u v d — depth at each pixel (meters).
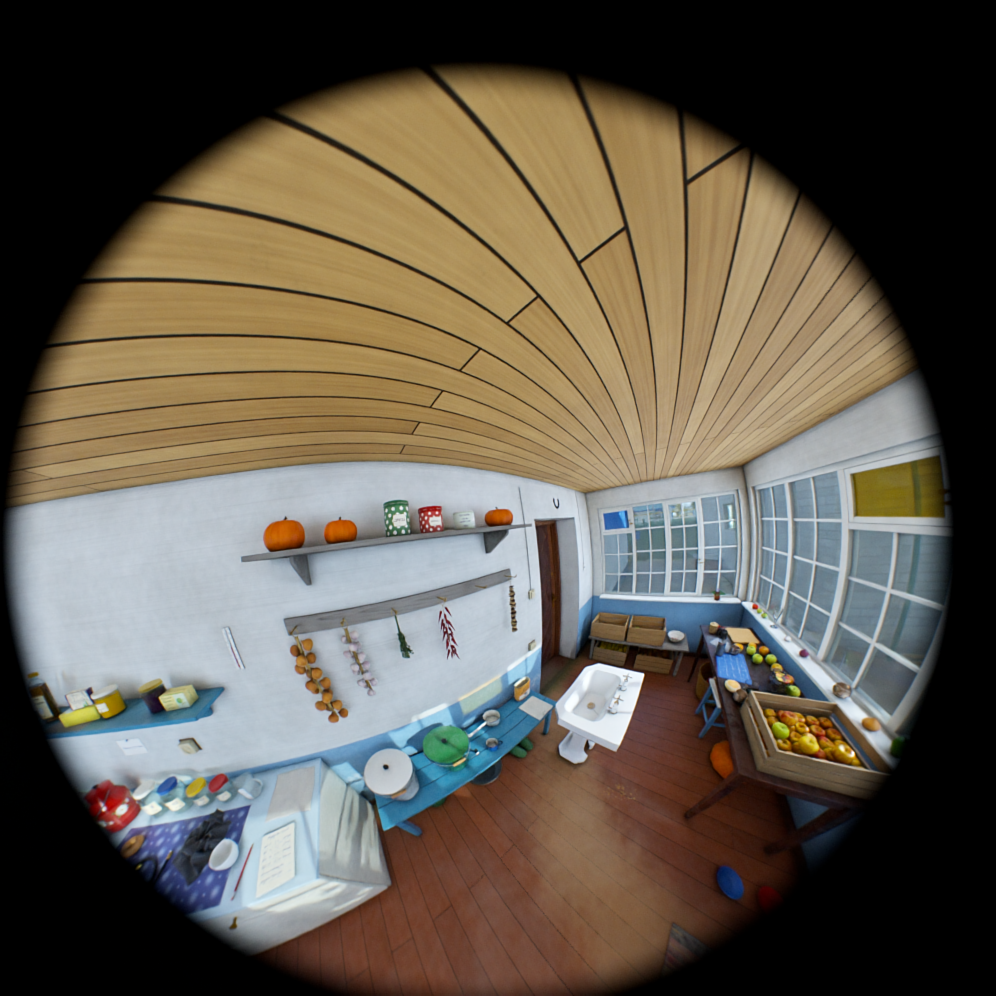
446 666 0.936
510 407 0.537
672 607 1.388
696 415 0.322
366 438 0.564
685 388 0.233
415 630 0.857
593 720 0.641
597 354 0.249
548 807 0.350
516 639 1.311
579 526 2.134
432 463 0.974
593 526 2.351
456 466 1.076
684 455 0.721
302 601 0.529
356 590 0.702
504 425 0.663
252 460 0.329
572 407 0.513
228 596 0.286
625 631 1.645
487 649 1.132
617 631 1.690
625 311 0.113
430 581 0.937
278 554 0.350
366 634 0.699
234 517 0.329
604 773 0.458
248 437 0.235
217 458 0.201
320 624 0.556
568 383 0.386
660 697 0.844
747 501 0.581
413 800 0.324
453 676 0.955
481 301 0.151
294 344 0.114
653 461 0.949
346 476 0.691
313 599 0.565
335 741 0.422
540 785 0.529
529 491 1.500
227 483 0.293
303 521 0.561
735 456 0.476
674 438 0.555
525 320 0.192
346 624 0.634
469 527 0.899
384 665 0.723
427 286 0.111
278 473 0.467
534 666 1.463
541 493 1.614
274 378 0.149
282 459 0.434
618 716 0.512
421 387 0.385
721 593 0.836
